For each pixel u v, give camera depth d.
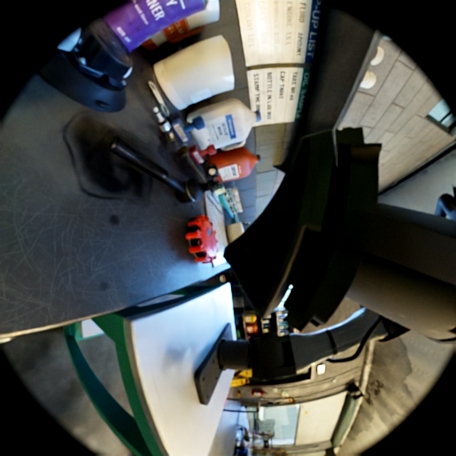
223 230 0.483
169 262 0.132
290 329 1.796
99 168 0.051
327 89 0.132
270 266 0.057
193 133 0.298
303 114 0.316
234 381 1.166
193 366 0.087
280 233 0.060
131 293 0.070
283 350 0.112
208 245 0.202
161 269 0.115
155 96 0.103
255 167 0.728
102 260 0.053
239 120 0.272
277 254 0.061
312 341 0.103
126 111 0.062
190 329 0.116
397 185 0.675
